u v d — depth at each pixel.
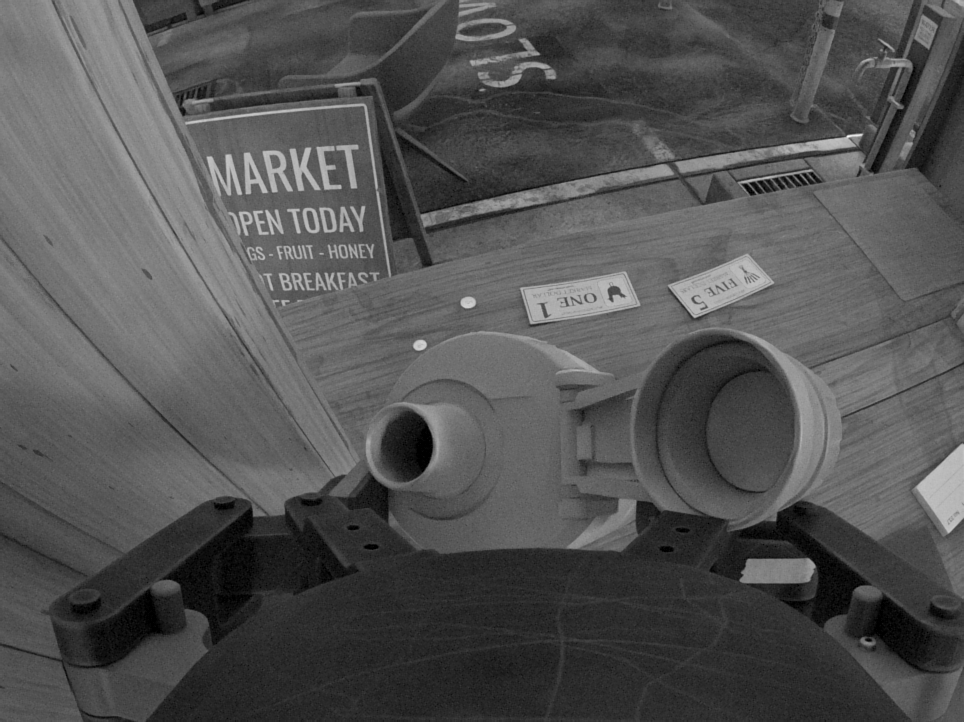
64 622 0.063
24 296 0.199
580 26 3.201
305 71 3.091
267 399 0.305
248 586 0.113
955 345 0.710
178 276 0.220
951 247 0.821
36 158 0.156
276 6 3.823
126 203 0.184
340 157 1.333
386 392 0.736
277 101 1.324
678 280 0.809
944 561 0.543
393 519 0.639
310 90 1.289
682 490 0.114
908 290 0.772
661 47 3.014
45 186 0.166
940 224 0.854
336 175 1.367
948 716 0.421
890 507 0.592
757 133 2.496
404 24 2.083
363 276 1.564
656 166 2.368
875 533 0.577
